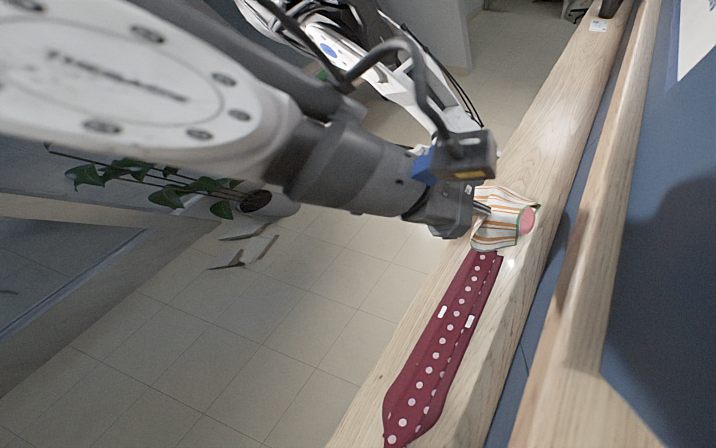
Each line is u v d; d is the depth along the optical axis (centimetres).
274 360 80.7
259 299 91.4
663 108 18.4
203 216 103.2
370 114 153.5
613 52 70.4
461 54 162.3
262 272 97.1
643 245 12.8
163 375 78.3
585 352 12.1
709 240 8.8
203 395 75.5
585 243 15.5
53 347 80.2
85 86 5.6
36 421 72.0
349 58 38.3
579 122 52.7
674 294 9.2
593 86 60.5
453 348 27.6
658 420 7.6
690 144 12.7
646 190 15.2
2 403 74.2
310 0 30.4
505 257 35.5
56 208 68.9
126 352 81.7
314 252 101.9
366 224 109.5
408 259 100.4
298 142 10.7
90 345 82.8
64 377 77.9
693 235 9.6
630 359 10.0
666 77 20.8
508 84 173.2
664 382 8.0
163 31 6.3
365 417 25.6
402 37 9.6
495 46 205.3
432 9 136.5
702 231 9.3
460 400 26.4
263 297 91.8
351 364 80.2
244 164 9.3
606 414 10.8
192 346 82.8
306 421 72.3
